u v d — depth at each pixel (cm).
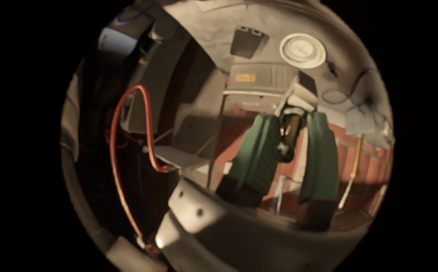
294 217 30.7
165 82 38.2
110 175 222.4
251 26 10.2
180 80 60.6
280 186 38.5
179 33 30.2
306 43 8.7
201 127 50.4
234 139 46.7
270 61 19.4
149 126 21.3
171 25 19.6
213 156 49.9
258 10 5.9
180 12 6.2
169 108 63.1
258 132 5.2
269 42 13.3
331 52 6.8
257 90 21.2
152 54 25.6
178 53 37.2
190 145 52.6
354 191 20.2
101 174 244.1
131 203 141.5
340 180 26.8
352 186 21.9
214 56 21.8
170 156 38.5
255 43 13.2
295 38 8.9
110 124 46.3
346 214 17.4
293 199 36.3
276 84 19.6
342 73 9.2
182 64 61.5
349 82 9.4
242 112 45.5
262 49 16.1
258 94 21.5
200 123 50.6
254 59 20.5
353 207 17.3
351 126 17.5
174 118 60.7
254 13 6.8
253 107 31.9
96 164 212.8
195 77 53.1
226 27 11.4
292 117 5.8
